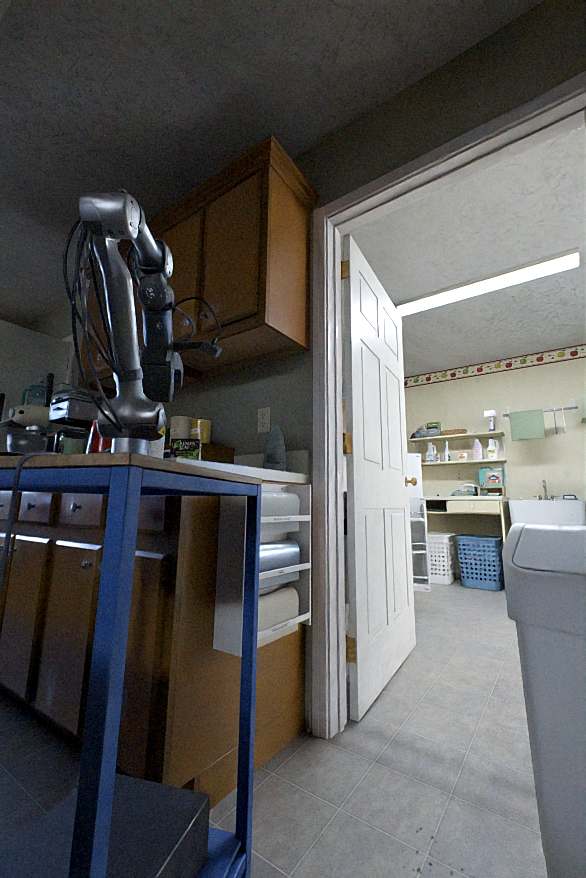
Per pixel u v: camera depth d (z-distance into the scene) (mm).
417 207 2171
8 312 3426
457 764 1190
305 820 973
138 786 741
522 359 4244
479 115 1357
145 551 1060
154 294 836
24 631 1372
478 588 3714
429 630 2464
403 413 2383
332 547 1445
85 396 2345
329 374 1562
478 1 1294
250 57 1457
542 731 706
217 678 1063
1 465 507
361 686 1443
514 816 996
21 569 1466
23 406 1798
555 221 2270
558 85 1208
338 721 1355
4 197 2138
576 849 654
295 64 1478
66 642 1200
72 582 1237
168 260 838
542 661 718
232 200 1578
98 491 863
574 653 685
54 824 654
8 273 2844
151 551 1061
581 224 2293
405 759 1209
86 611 1163
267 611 1148
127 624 442
